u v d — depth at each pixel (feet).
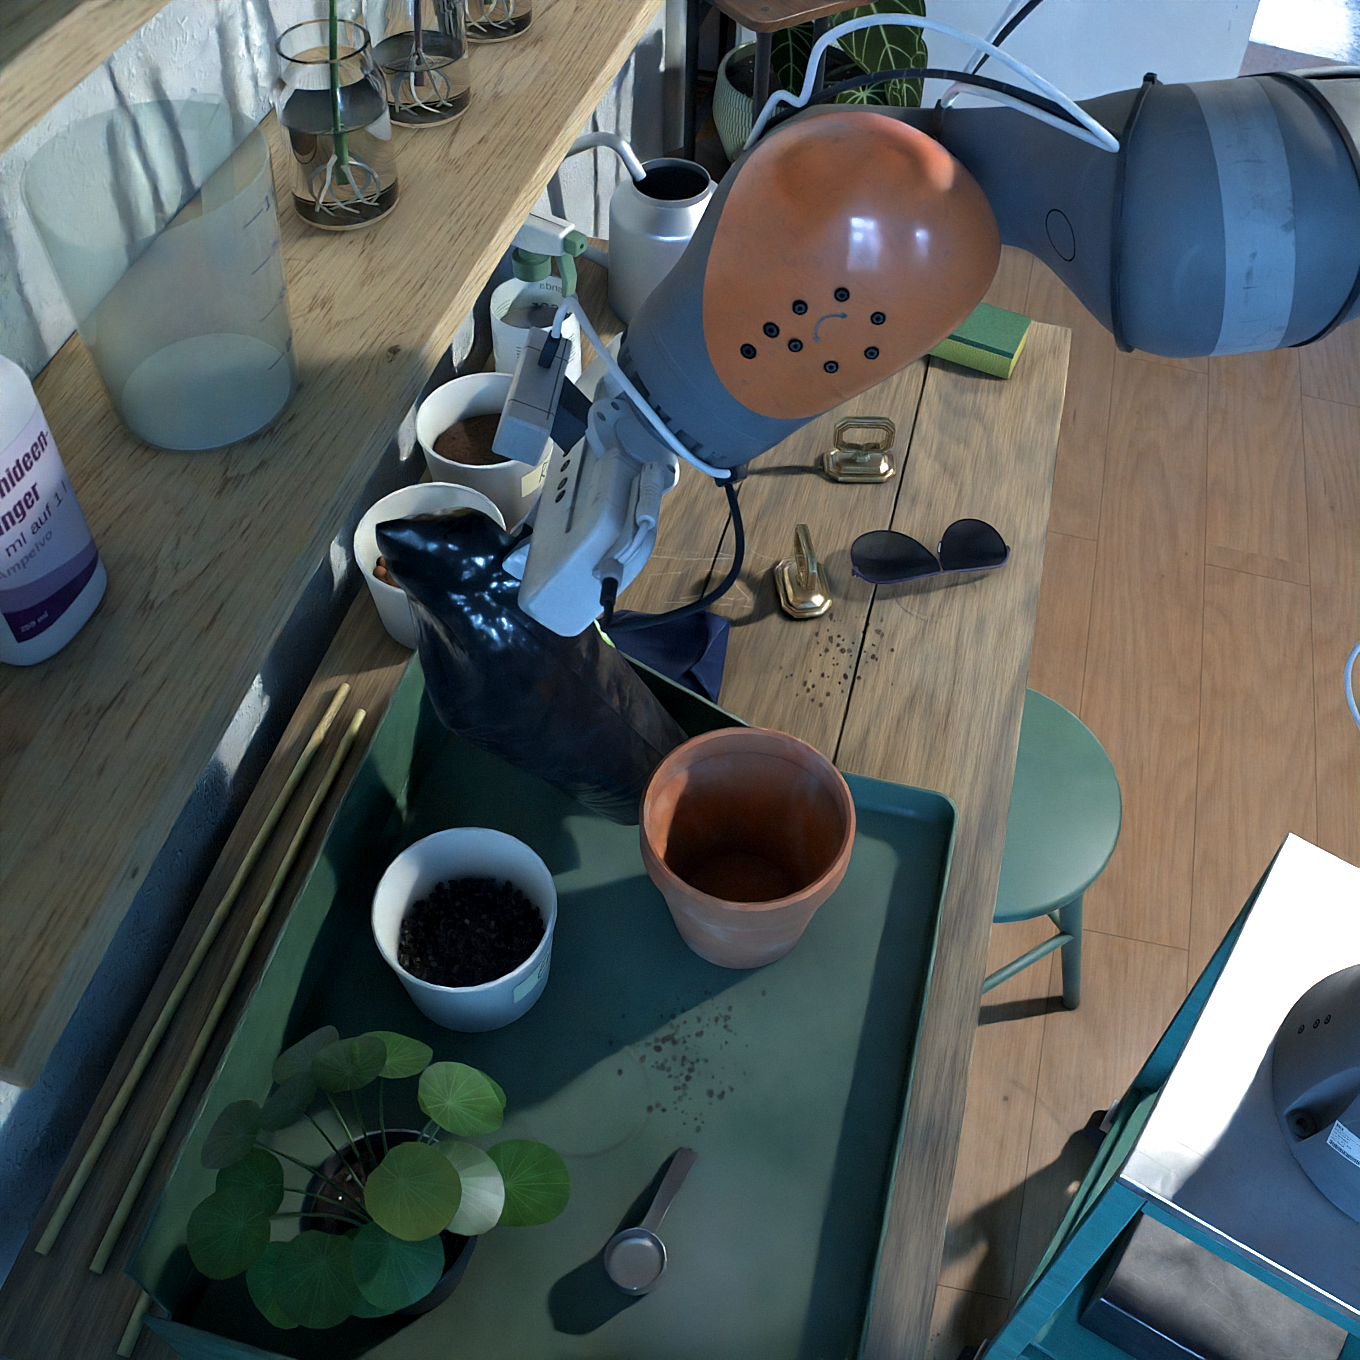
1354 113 2.187
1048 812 5.250
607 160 5.816
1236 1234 3.389
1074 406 9.026
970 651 3.962
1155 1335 4.467
